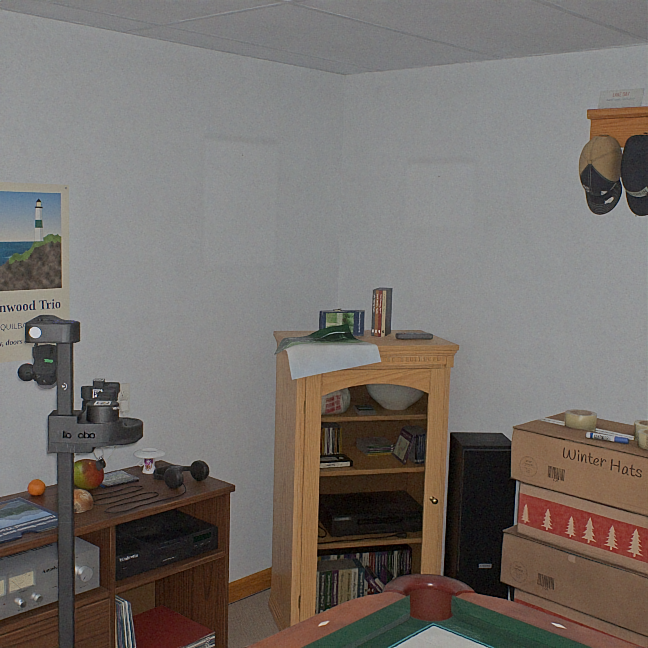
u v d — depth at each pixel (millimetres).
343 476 3916
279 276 3971
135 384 3463
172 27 3132
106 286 3319
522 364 3628
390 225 4027
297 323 4087
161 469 3327
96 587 2906
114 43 3235
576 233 3429
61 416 2311
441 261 3856
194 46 3496
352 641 1943
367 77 4053
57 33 3068
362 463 3648
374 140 4053
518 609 2114
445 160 3804
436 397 3540
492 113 3636
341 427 3733
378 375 3468
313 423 3428
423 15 2831
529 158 3539
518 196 3584
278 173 3900
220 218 3687
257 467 3998
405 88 3916
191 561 3175
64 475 2348
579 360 3459
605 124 3300
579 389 3468
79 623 2842
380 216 4062
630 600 2929
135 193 3369
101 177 3254
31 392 3141
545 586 3152
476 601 2150
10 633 2666
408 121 3919
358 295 4184
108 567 2915
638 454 2883
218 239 3691
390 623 2046
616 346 3355
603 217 3352
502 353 3687
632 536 2923
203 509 3344
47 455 3214
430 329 3922
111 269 3327
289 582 3549
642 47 3207
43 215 3100
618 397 3364
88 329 3283
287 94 3889
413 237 3947
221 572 3301
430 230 3883
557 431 3153
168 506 3039
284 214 3953
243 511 3963
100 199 3261
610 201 3304
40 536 2707
